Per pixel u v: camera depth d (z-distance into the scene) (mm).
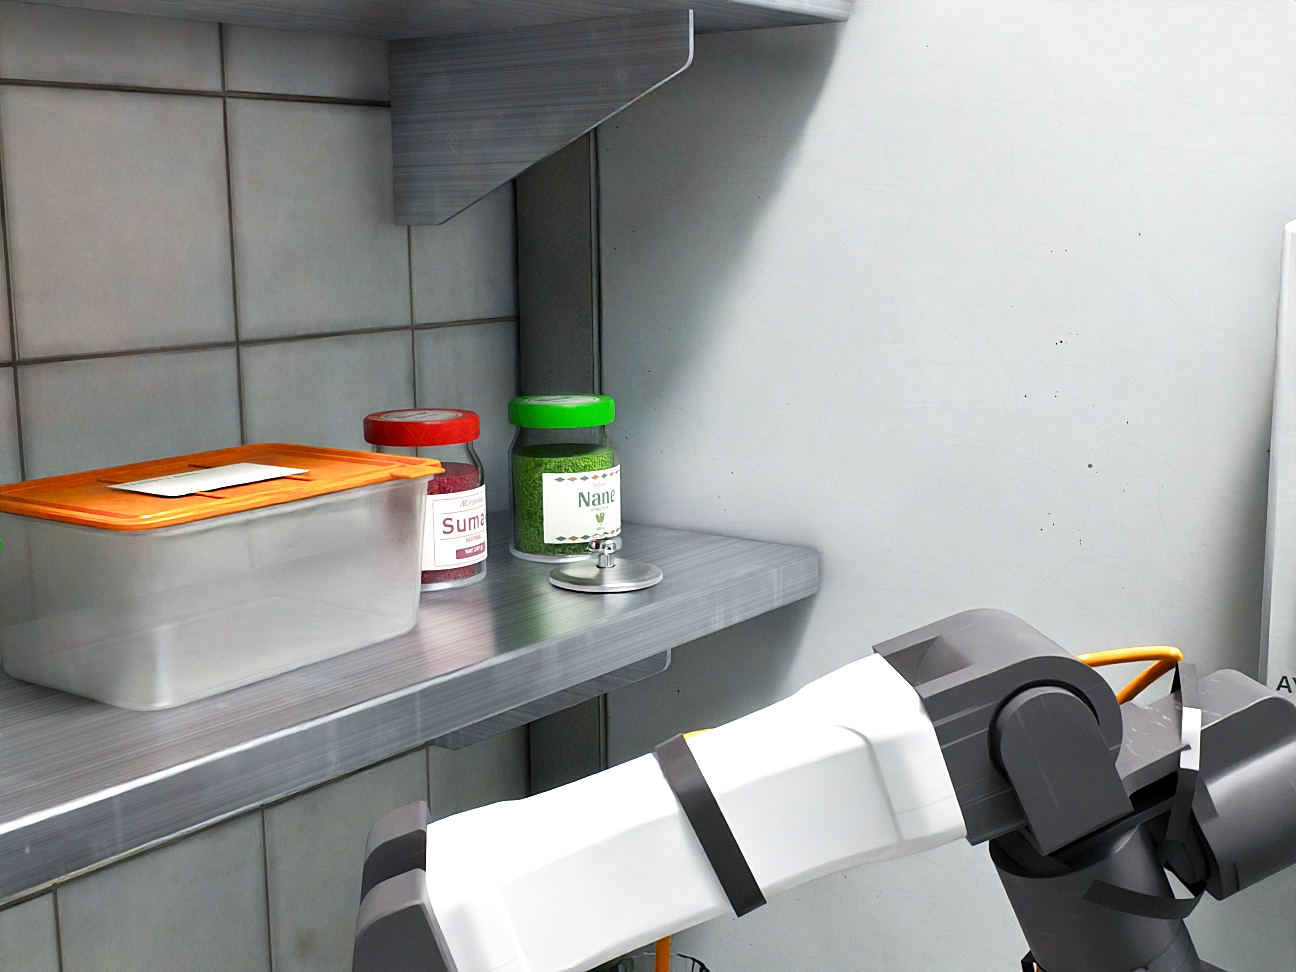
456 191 1026
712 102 1041
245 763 666
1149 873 569
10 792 611
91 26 878
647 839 541
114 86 894
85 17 875
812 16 939
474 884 529
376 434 918
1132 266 887
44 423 876
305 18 920
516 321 1179
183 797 642
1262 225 842
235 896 1015
